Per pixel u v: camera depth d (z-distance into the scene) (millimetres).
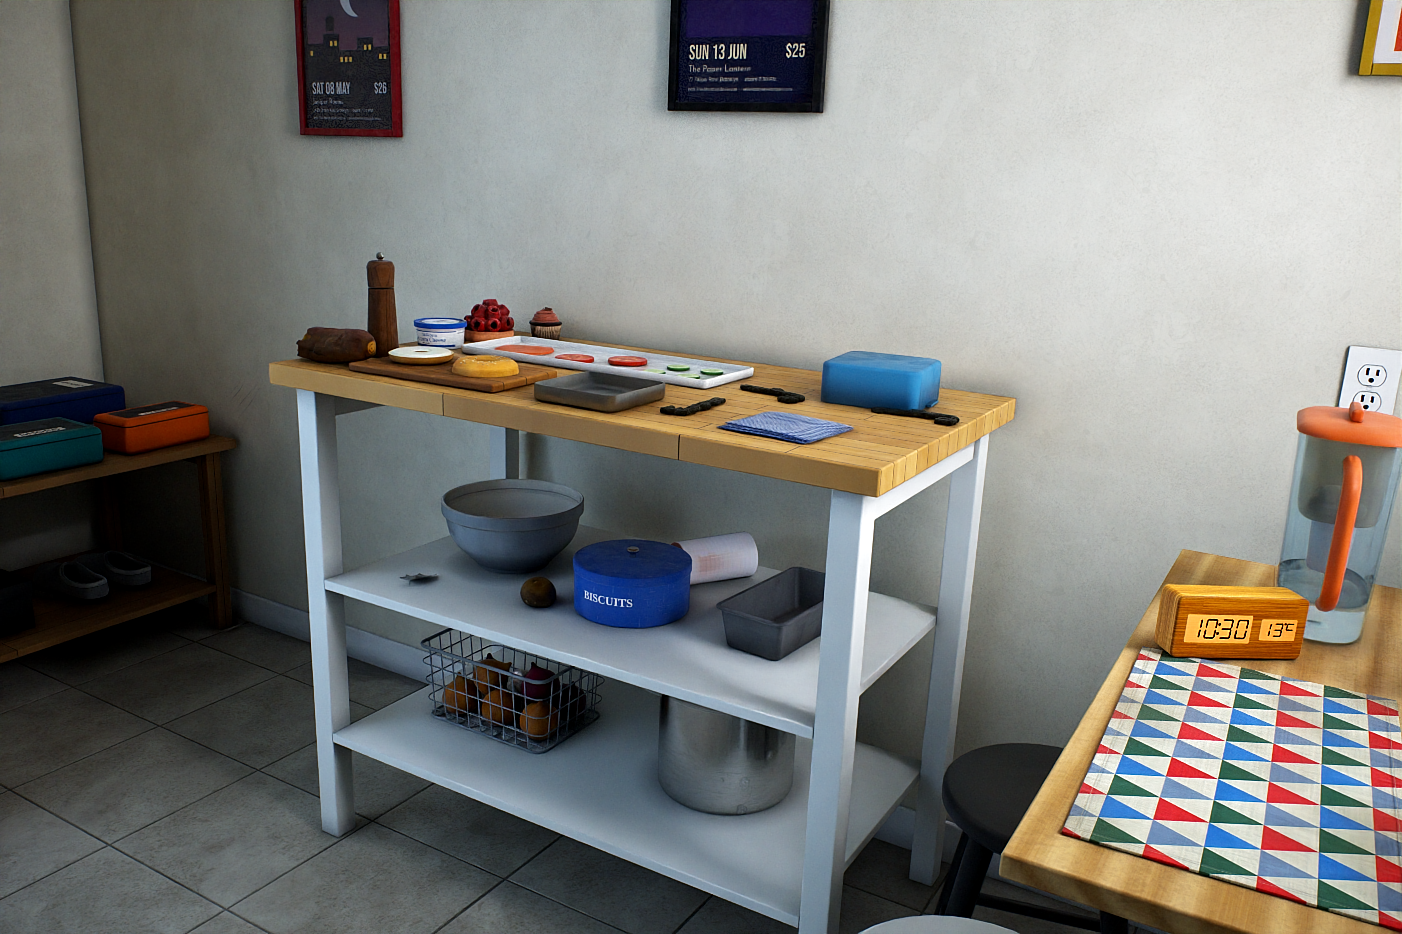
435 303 2502
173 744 2430
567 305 2318
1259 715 1091
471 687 2138
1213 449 1742
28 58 2884
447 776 1936
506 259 2374
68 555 3212
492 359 1827
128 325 3102
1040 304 1831
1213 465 1747
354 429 2721
